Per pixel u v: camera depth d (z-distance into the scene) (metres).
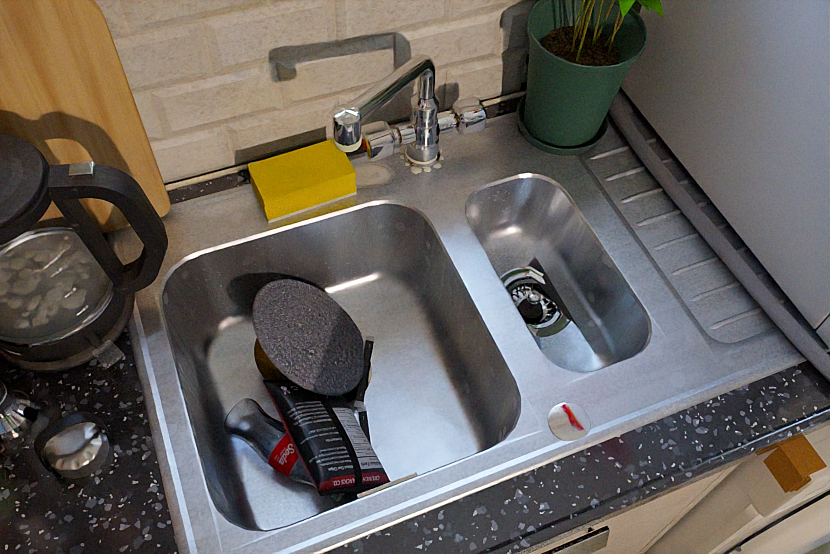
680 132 1.027
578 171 1.044
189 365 0.952
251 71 0.914
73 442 0.777
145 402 0.831
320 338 0.998
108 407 0.829
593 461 0.814
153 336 0.877
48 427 0.744
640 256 0.967
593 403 0.849
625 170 1.056
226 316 1.054
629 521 1.003
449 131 1.010
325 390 0.945
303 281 1.067
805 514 1.101
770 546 1.139
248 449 0.968
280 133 1.009
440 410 1.008
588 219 0.997
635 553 1.295
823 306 0.877
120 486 0.781
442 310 1.029
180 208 0.982
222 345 1.050
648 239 0.989
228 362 1.036
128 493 0.777
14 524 0.756
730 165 0.953
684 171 1.059
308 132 1.027
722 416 0.849
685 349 0.893
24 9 0.717
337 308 1.063
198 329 1.025
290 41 0.899
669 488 0.806
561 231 1.055
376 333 1.071
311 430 0.900
